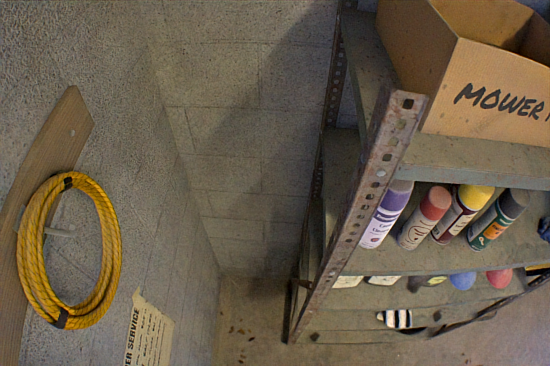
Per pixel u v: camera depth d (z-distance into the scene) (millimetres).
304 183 1103
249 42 682
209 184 1155
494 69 270
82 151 486
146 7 605
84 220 502
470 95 304
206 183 1152
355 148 794
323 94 787
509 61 256
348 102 799
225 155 1019
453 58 270
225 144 974
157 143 837
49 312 302
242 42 683
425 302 882
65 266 437
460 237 645
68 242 450
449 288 901
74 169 465
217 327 1769
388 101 266
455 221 562
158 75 770
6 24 247
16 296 286
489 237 565
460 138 360
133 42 618
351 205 407
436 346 1631
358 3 574
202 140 966
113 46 538
